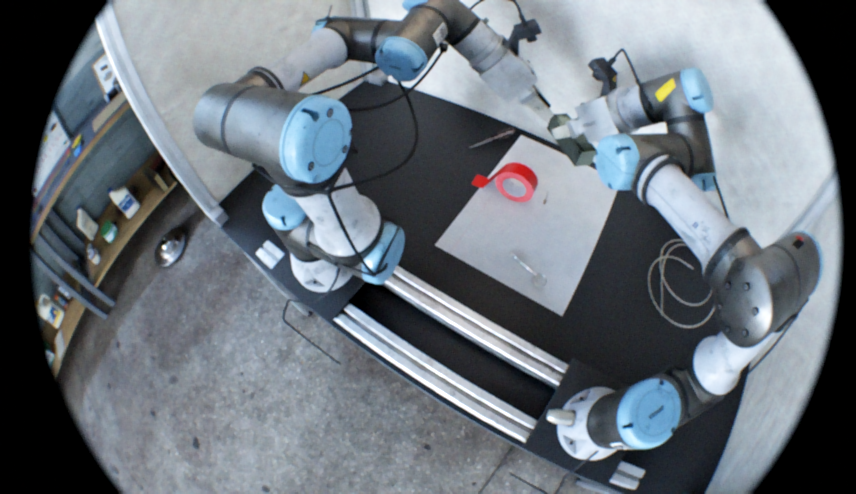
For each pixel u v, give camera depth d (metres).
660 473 0.439
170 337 1.335
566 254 0.707
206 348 1.319
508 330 0.626
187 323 1.381
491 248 0.721
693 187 0.262
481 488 1.028
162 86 0.504
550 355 0.558
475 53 0.436
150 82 0.470
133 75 0.398
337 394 1.238
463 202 0.787
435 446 1.127
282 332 1.375
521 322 0.634
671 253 0.698
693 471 0.420
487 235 0.738
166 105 0.539
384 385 1.259
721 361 0.284
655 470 0.445
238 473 1.016
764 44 0.308
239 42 0.620
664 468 0.443
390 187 0.817
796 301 0.154
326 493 1.011
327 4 0.766
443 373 0.550
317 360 1.312
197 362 1.278
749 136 0.483
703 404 0.313
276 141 0.244
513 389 0.567
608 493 0.733
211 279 1.514
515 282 0.678
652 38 0.504
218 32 0.553
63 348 0.974
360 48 0.391
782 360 0.389
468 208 0.777
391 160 0.865
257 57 0.692
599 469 0.434
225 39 0.581
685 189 0.264
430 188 0.811
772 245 0.192
